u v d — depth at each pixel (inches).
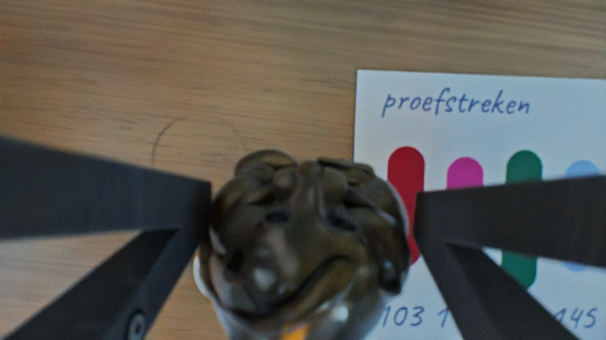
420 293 6.72
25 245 6.37
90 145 6.36
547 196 2.16
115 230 2.46
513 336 2.56
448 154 6.65
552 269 6.84
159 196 2.98
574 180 1.97
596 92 6.75
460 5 6.61
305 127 6.55
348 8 6.50
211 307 6.59
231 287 3.29
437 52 6.62
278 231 3.18
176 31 6.36
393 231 3.48
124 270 2.96
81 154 2.10
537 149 6.73
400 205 4.04
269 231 3.21
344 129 6.59
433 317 6.76
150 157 6.42
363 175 4.11
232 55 6.43
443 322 6.77
